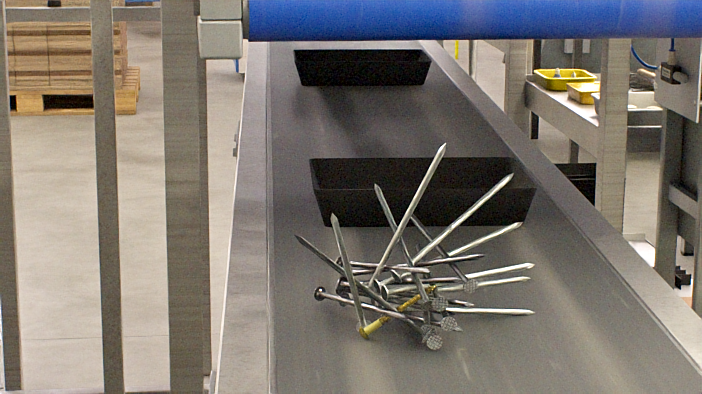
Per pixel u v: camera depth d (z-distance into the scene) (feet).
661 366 3.669
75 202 20.459
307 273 4.483
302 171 5.961
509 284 4.377
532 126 25.238
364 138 6.680
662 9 4.537
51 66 27.261
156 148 24.334
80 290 16.268
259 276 4.484
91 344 14.453
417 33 4.504
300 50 8.688
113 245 9.469
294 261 4.617
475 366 3.663
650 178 22.201
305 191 5.599
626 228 19.151
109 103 9.257
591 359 3.719
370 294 3.814
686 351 3.817
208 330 13.505
